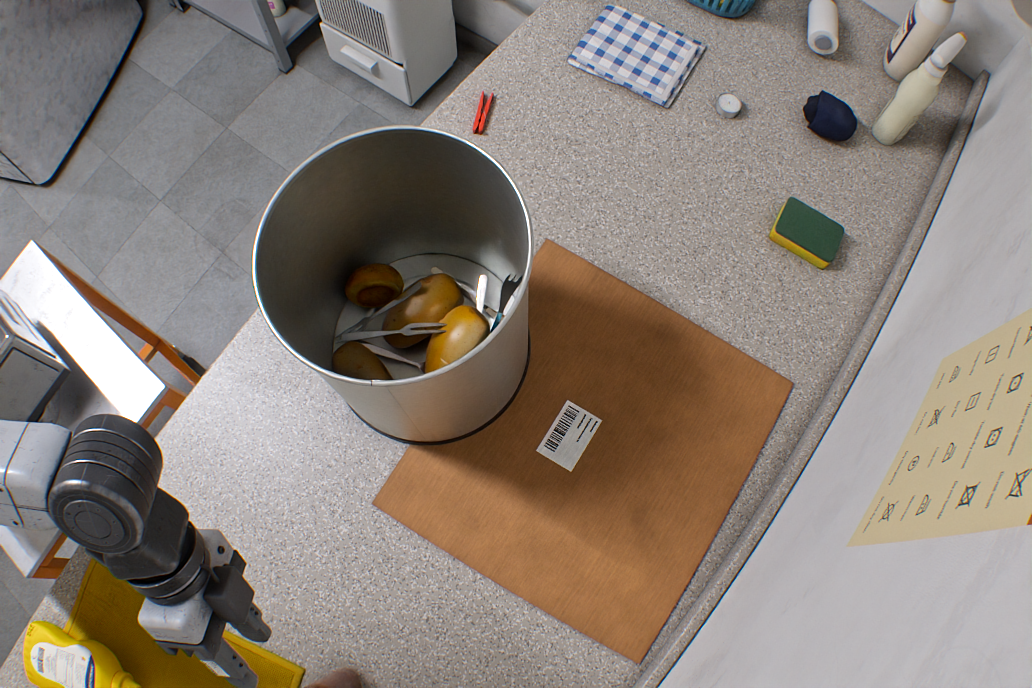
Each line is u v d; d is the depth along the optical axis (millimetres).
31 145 1844
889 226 1015
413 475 900
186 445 908
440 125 1050
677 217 1011
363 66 1950
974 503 410
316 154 688
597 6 1124
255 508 887
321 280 856
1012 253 591
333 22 1881
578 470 904
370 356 879
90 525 408
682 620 848
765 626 632
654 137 1049
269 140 2068
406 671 832
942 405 567
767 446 918
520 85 1072
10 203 2015
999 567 336
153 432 1809
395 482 897
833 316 972
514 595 862
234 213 1997
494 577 865
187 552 481
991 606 319
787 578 669
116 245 1968
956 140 1023
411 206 851
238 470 901
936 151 1060
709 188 1025
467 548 875
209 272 1943
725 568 838
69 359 1065
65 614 832
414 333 879
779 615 619
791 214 981
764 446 918
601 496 895
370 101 2107
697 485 900
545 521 886
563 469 904
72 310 1090
